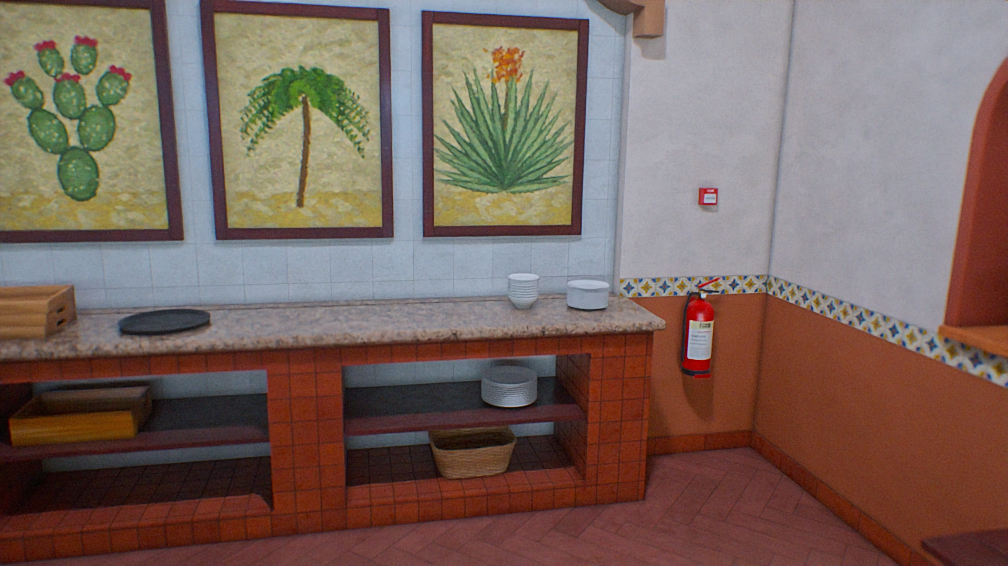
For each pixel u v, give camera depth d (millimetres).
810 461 3479
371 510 3098
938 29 2648
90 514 2958
